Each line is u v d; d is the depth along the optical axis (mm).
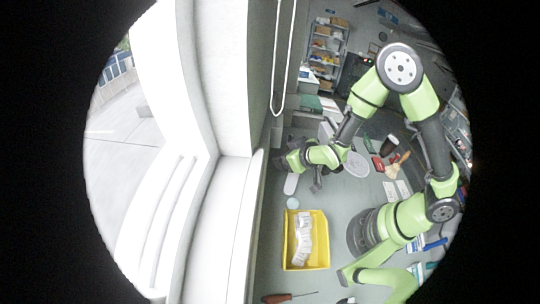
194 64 119
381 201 417
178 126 161
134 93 3670
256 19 122
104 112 2664
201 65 129
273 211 384
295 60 487
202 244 141
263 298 199
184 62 101
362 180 483
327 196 429
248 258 142
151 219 128
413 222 155
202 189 187
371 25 1885
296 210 356
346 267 172
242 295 103
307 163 313
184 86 117
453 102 1215
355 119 183
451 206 85
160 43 74
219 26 95
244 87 155
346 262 278
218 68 134
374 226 245
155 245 100
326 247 261
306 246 286
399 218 193
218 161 242
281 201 408
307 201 414
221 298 95
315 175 338
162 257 100
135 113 2331
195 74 128
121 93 4281
